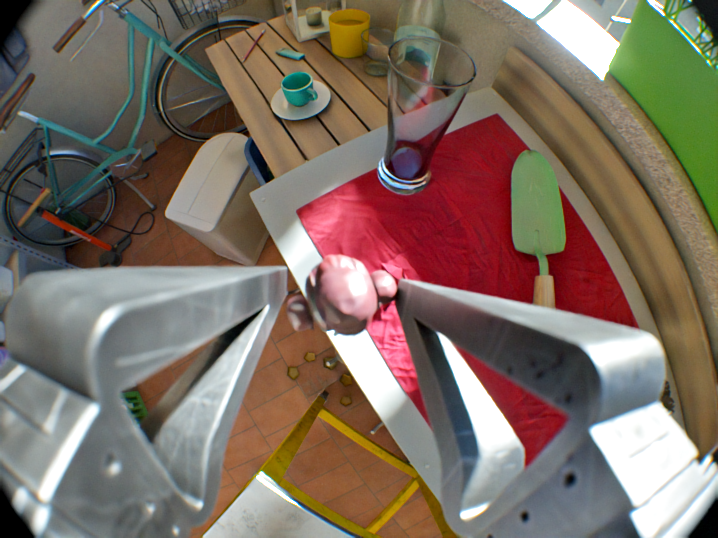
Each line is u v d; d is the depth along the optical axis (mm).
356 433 851
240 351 65
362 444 841
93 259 1194
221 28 788
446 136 378
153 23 762
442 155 369
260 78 552
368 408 1060
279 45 587
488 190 356
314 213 343
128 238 1212
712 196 180
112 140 1122
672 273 257
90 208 1276
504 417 283
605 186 320
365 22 482
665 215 259
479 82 465
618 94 238
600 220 353
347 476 982
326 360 1106
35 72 487
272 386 1075
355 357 302
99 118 959
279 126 512
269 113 522
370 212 344
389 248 332
